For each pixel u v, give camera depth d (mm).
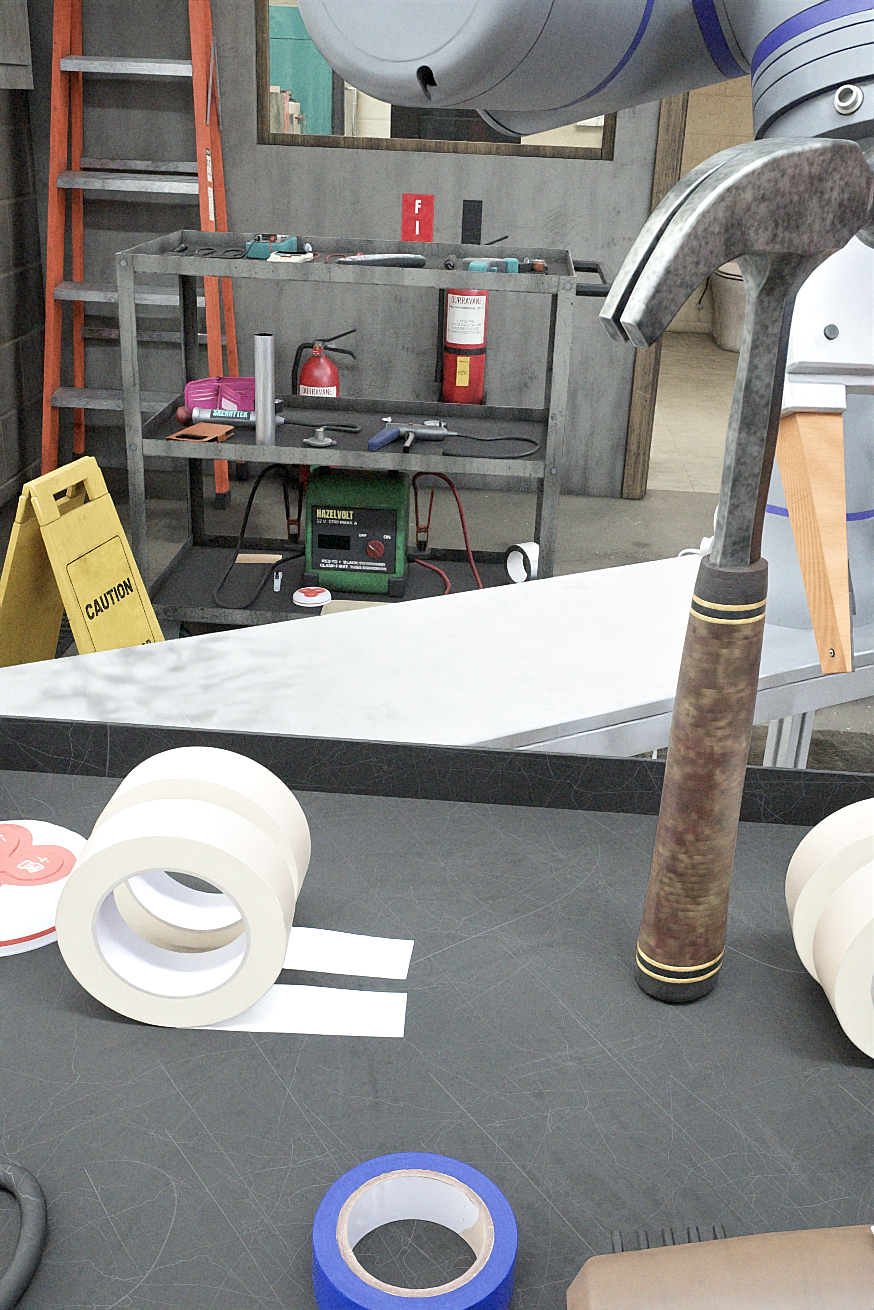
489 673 1177
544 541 2682
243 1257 402
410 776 665
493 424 3035
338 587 2987
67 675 1136
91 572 2219
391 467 2643
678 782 487
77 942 483
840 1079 487
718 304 7075
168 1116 455
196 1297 388
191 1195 423
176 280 4116
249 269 2505
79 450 4283
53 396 3932
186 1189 426
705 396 5866
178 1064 480
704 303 7454
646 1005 523
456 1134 453
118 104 3919
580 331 4093
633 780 657
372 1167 413
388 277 2493
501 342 4124
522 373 4158
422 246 2944
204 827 473
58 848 576
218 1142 445
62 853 573
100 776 678
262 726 1061
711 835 492
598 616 1320
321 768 667
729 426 439
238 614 2797
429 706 1108
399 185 3956
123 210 4042
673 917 506
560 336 2514
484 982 532
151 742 668
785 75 513
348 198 3982
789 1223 423
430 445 2828
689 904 503
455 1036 501
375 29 451
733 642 461
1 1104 458
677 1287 325
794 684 1229
